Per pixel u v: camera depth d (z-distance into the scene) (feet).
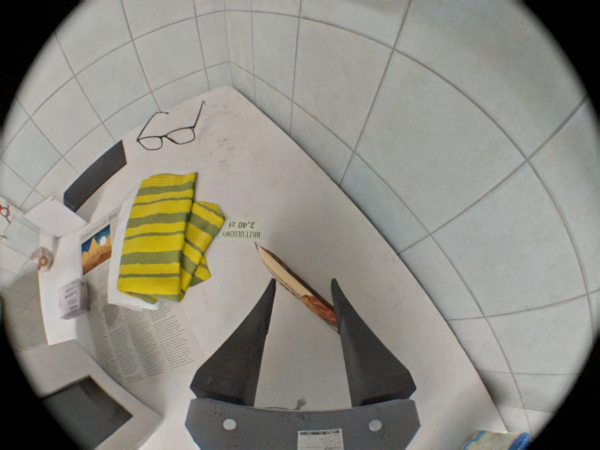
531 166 0.254
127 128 1.128
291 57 0.763
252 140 1.090
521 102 0.201
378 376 0.263
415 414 0.170
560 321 0.212
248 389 0.263
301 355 0.661
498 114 0.276
